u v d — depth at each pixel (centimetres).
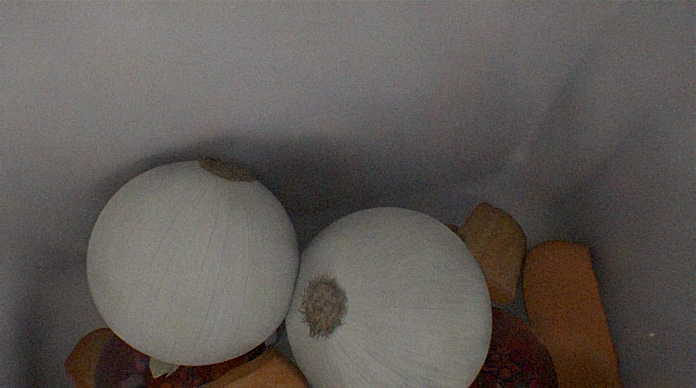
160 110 24.4
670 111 26.8
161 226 24.0
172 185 25.2
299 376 27.9
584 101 30.8
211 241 24.0
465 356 24.7
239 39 21.3
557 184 37.6
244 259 24.3
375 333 24.0
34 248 34.7
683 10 24.0
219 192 25.2
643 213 30.1
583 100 30.8
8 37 19.0
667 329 30.1
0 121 23.0
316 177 33.7
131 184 26.2
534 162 37.4
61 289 39.3
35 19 18.6
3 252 33.5
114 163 27.6
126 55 20.9
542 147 35.7
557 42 25.9
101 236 25.2
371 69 24.8
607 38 26.4
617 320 34.4
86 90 22.2
